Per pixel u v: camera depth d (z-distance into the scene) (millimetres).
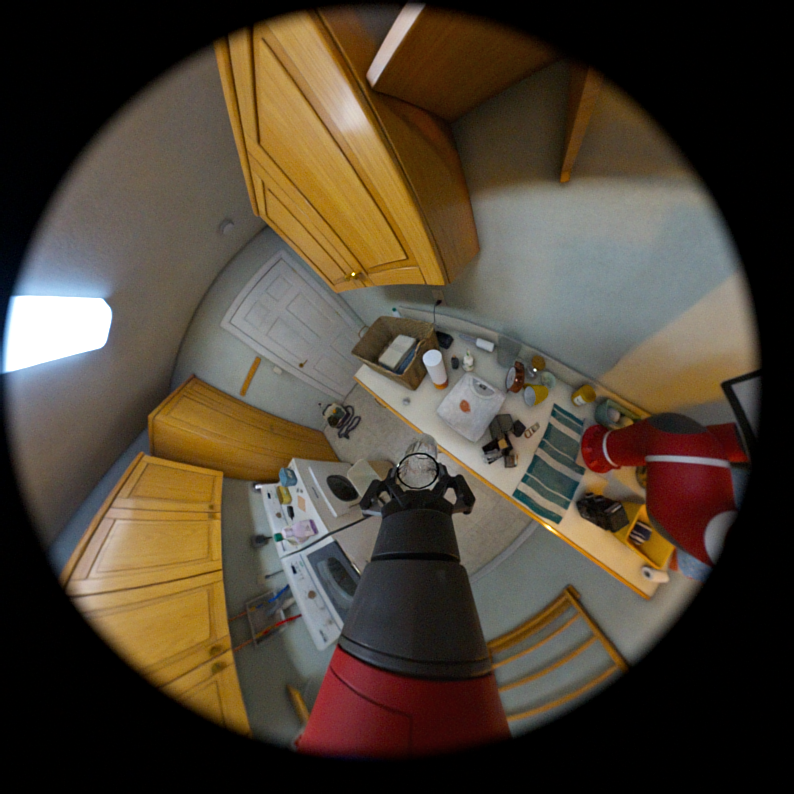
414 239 171
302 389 1735
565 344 226
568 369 250
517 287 269
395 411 754
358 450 1767
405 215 126
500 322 467
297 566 341
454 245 190
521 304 306
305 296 1231
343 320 1686
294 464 954
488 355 604
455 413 564
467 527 703
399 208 116
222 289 566
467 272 387
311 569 363
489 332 559
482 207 129
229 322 765
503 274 275
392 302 1009
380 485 164
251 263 639
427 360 524
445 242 173
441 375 565
